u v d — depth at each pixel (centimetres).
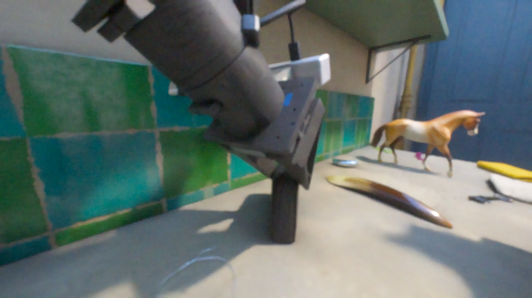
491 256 18.8
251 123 12.9
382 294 14.6
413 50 86.2
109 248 18.6
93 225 20.0
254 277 15.8
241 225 22.7
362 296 14.4
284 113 13.7
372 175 40.9
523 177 38.8
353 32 49.3
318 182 36.3
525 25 113.5
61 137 17.4
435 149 153.6
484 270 17.1
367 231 22.1
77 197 18.8
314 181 36.7
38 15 16.0
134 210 22.4
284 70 17.9
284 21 35.0
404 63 92.5
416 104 166.9
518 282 16.0
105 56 19.2
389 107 87.1
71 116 17.7
